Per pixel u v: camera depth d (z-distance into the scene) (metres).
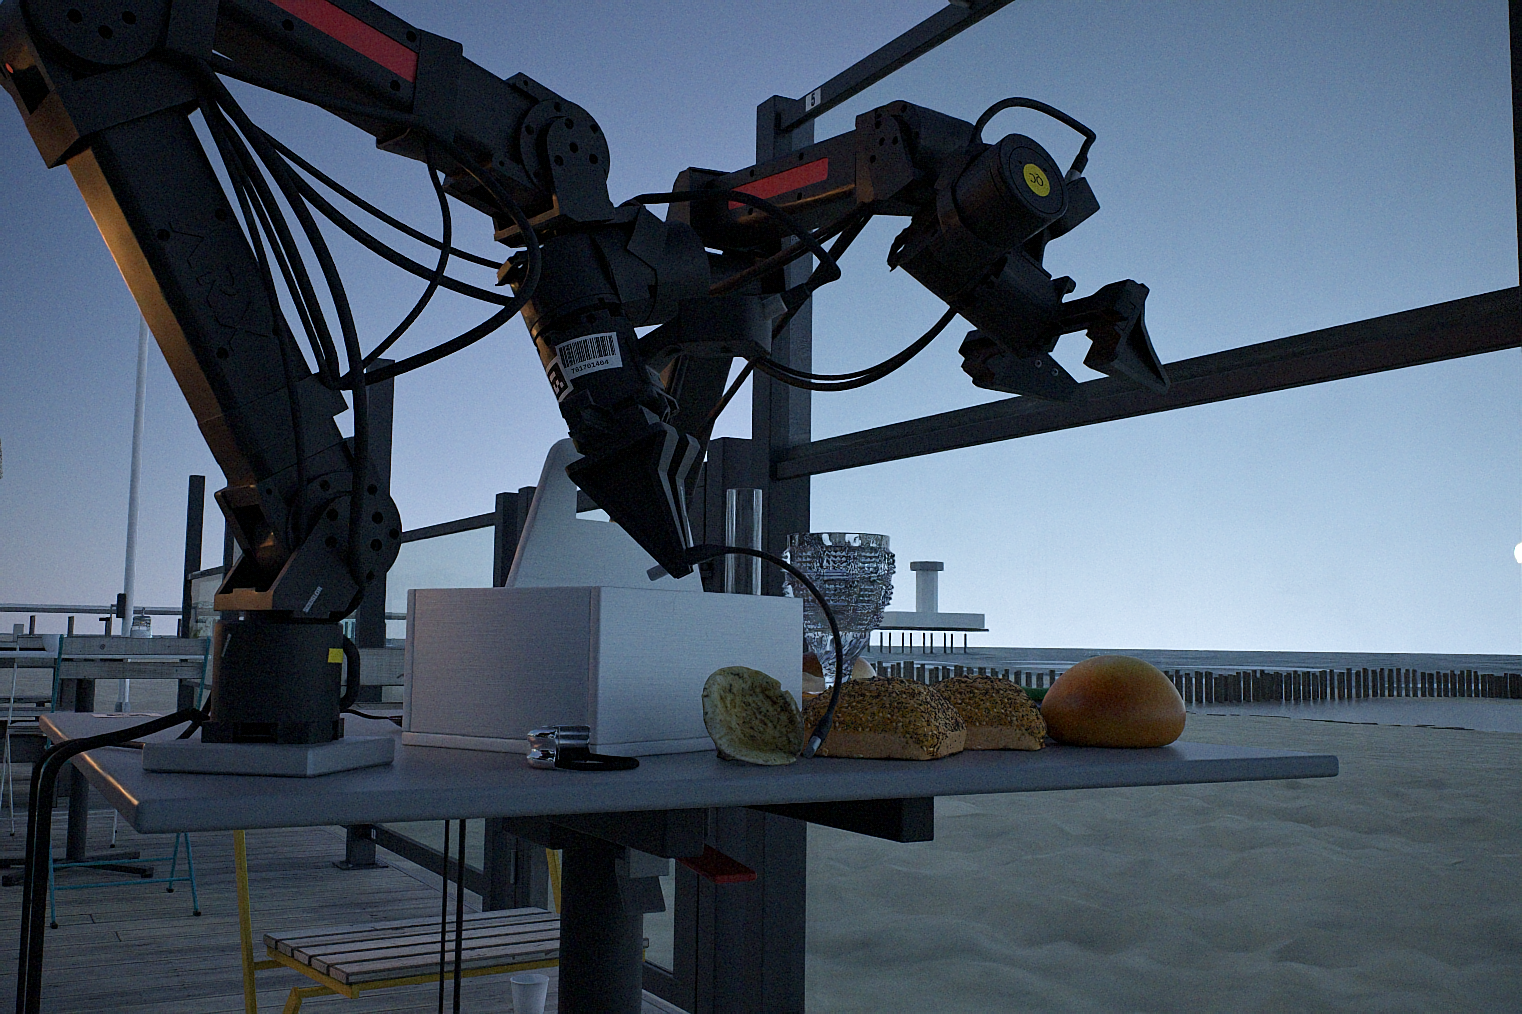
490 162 0.783
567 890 1.007
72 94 0.645
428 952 1.552
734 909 2.694
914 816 0.826
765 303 0.806
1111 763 0.814
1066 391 1.069
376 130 0.783
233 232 0.691
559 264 0.812
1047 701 0.966
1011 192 0.891
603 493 0.806
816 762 0.789
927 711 0.819
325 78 0.739
